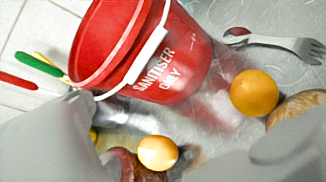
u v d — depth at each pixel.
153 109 0.479
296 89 0.283
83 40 0.440
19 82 0.428
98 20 0.451
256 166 0.058
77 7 0.482
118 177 0.171
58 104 0.083
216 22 0.433
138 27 0.275
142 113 0.501
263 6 0.364
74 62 0.418
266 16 0.354
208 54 0.399
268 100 0.254
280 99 0.295
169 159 0.346
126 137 0.513
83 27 0.445
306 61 0.280
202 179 0.061
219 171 0.062
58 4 0.461
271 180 0.051
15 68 0.496
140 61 0.279
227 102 0.356
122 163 0.344
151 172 0.367
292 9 0.323
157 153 0.338
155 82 0.350
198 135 0.375
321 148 0.065
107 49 0.471
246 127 0.319
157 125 0.453
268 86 0.254
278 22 0.334
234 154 0.068
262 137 0.072
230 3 0.422
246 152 0.073
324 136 0.067
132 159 0.348
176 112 0.429
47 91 0.472
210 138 0.356
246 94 0.255
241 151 0.075
